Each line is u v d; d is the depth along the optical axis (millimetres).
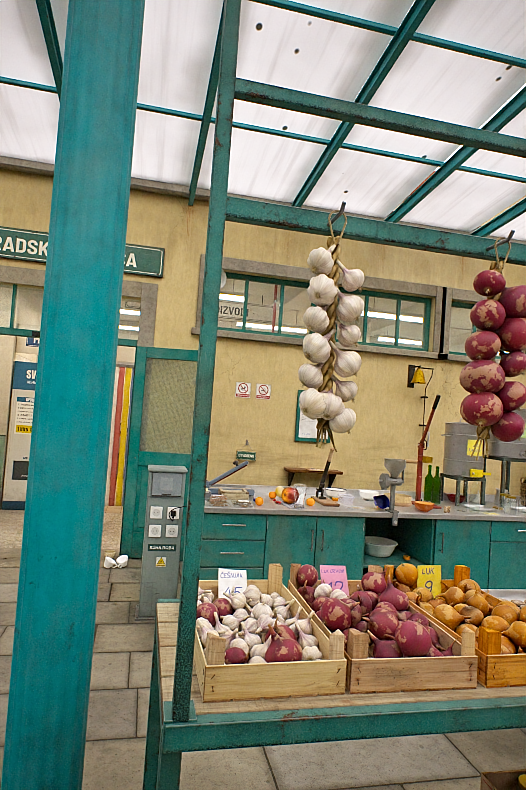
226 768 2116
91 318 1398
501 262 1020
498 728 1032
